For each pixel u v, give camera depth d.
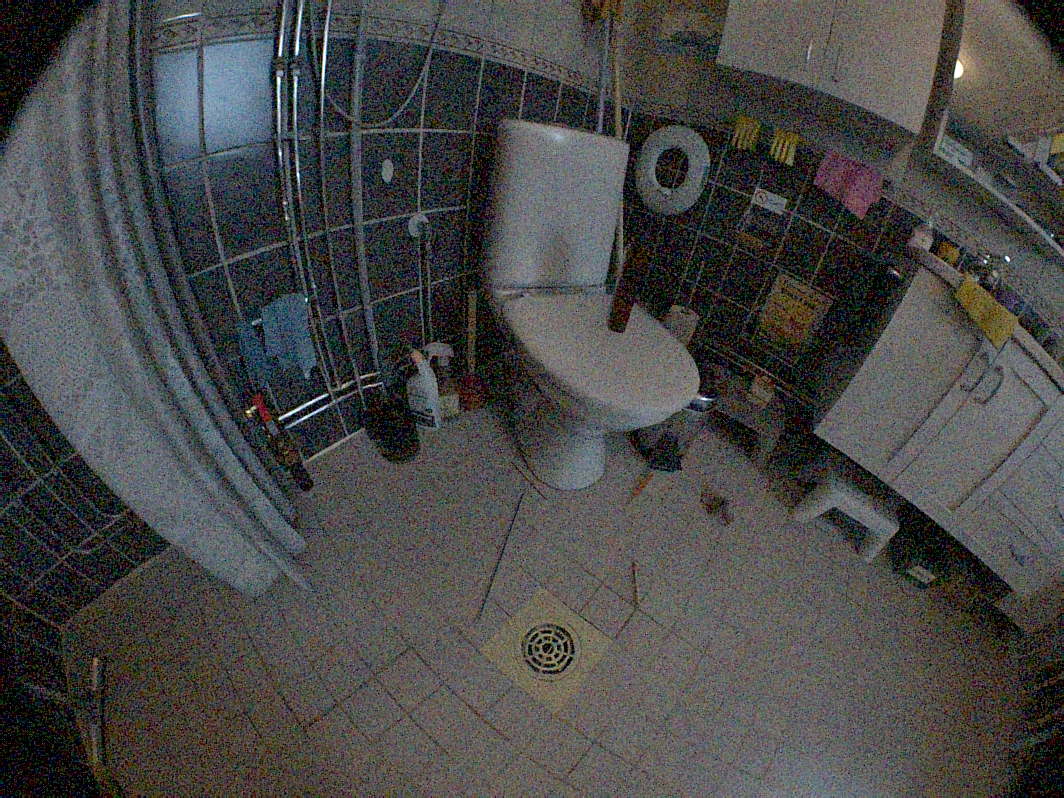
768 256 1.018
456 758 0.387
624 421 0.584
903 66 0.302
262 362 0.511
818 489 0.860
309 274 0.557
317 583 0.580
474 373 1.048
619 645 0.609
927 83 0.283
